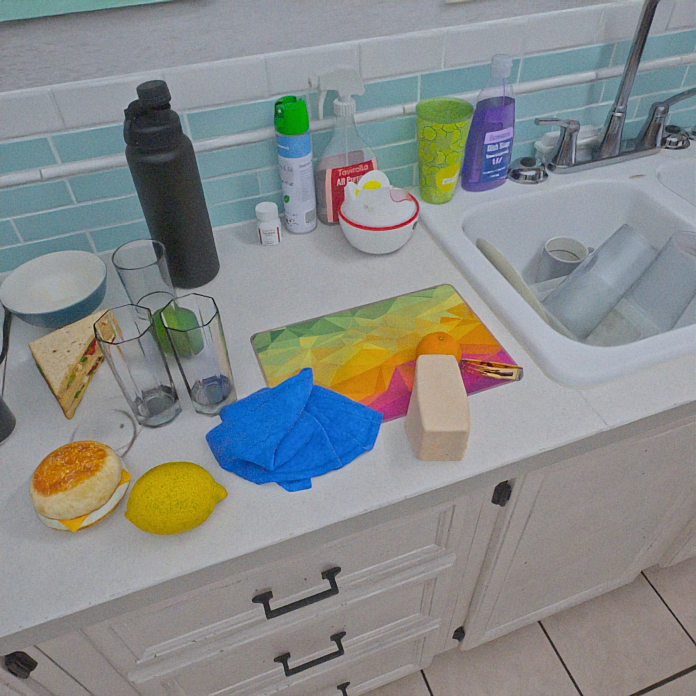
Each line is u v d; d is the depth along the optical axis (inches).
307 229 40.37
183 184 31.57
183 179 31.42
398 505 25.61
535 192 42.28
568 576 46.31
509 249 44.55
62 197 36.13
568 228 45.31
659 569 58.87
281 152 36.56
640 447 33.81
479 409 28.83
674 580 58.03
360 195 37.08
